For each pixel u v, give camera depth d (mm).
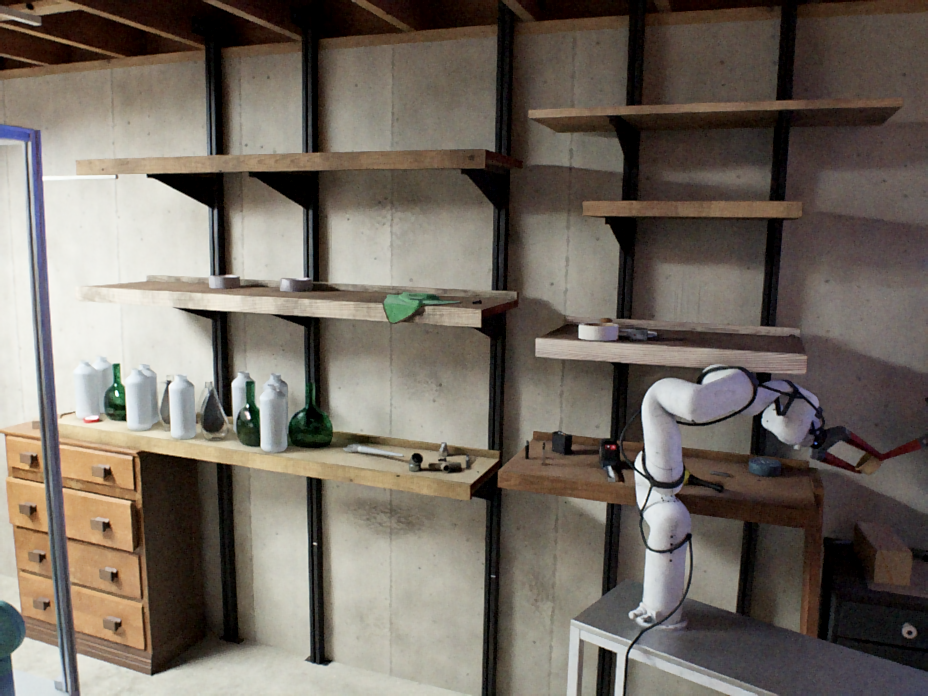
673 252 2266
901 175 2025
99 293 2556
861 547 2019
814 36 2052
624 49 2233
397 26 2405
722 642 1772
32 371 3279
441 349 2575
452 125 2452
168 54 2806
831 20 2031
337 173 2621
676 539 1797
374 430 2711
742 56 2123
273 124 2684
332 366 2735
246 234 2787
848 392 2148
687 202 1850
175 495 2857
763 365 1842
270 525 2933
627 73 2198
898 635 1833
